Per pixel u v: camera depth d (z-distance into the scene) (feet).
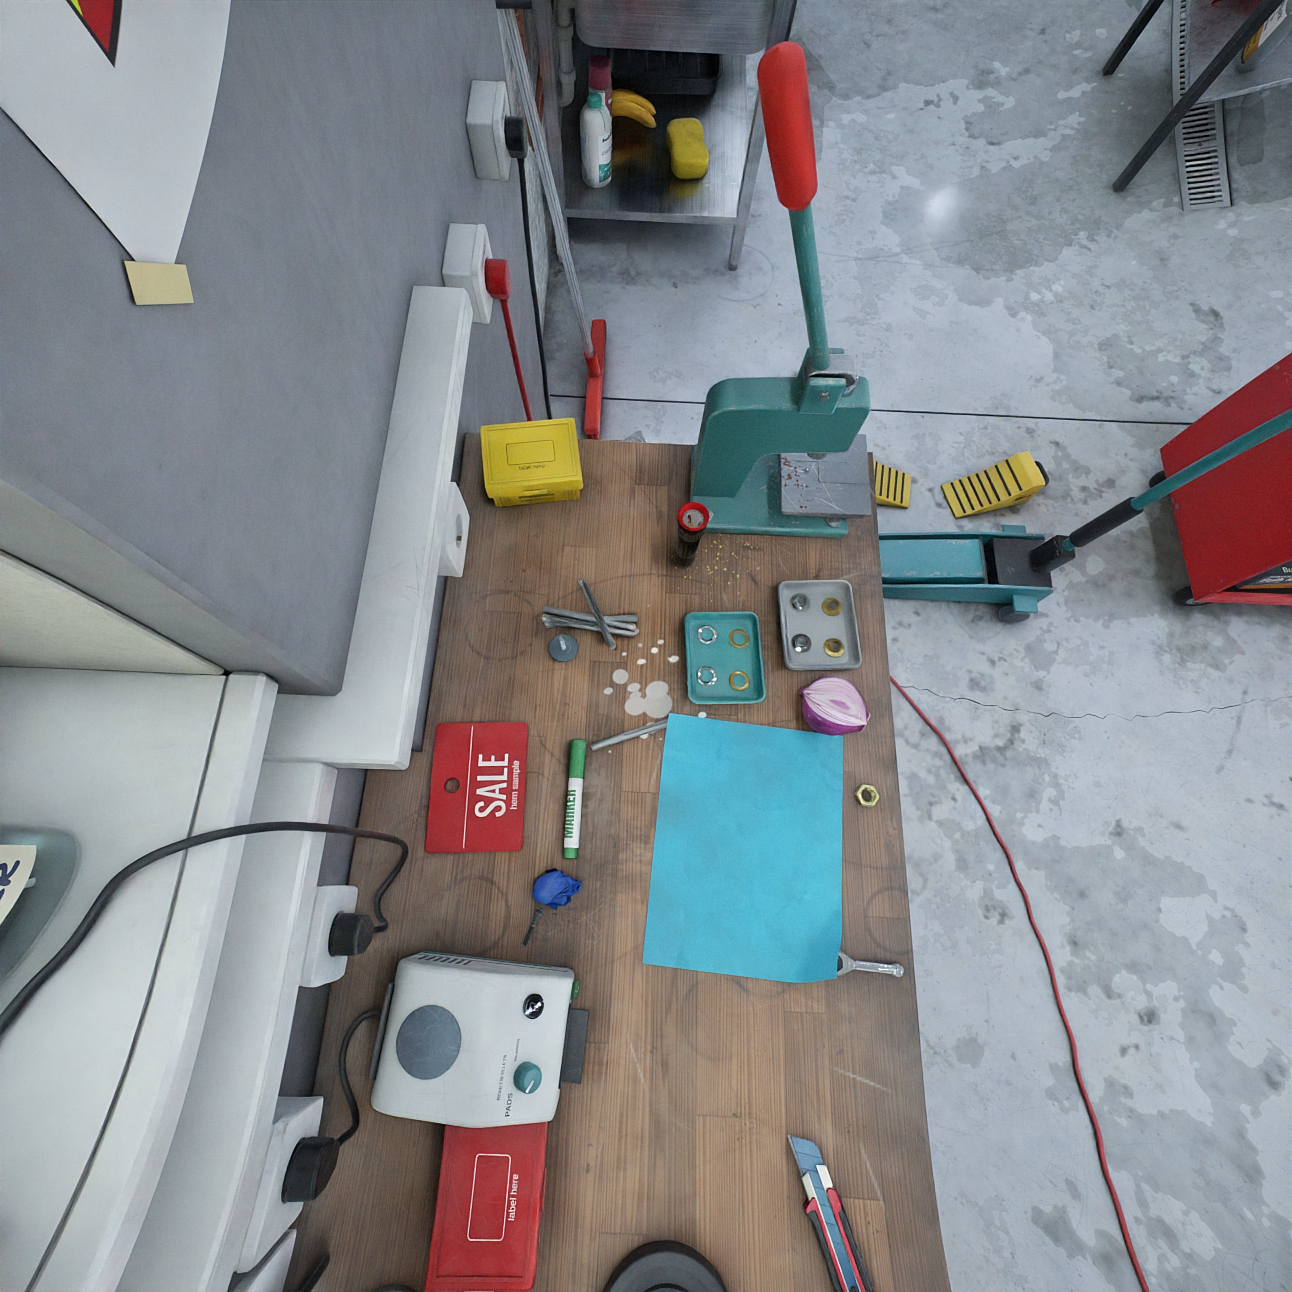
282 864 1.909
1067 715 6.190
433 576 2.263
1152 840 5.867
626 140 7.392
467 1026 2.208
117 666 1.775
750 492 3.224
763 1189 2.429
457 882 2.720
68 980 1.595
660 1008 2.596
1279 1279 5.090
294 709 2.043
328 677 1.969
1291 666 6.376
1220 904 5.726
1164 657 6.379
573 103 7.548
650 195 7.154
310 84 1.732
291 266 1.660
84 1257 1.463
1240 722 6.203
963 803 5.930
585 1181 2.426
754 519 3.180
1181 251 7.877
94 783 1.728
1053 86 8.643
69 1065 1.548
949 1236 5.008
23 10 1.034
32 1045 1.560
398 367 2.422
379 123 2.162
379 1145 2.448
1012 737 6.117
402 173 2.378
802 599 3.109
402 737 2.040
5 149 0.977
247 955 1.837
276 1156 1.962
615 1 5.540
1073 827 5.886
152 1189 1.548
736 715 2.948
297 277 1.690
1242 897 5.749
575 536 3.201
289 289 1.655
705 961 2.645
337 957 2.278
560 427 3.158
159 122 1.221
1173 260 7.841
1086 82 8.648
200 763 1.747
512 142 3.293
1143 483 6.952
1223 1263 5.081
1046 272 7.781
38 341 0.992
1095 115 8.497
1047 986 5.501
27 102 1.010
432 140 2.690
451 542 2.617
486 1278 2.186
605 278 7.640
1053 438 7.098
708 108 7.564
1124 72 8.671
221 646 1.637
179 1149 1.710
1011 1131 5.199
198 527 1.352
